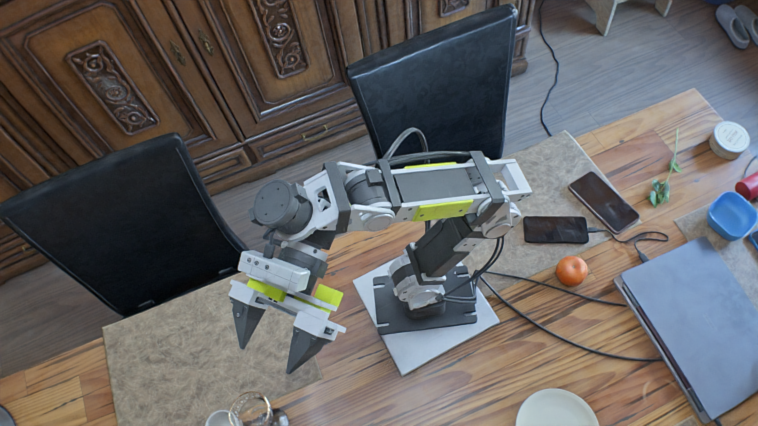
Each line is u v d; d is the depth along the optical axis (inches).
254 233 85.62
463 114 57.81
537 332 44.32
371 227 28.70
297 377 44.34
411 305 41.47
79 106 65.44
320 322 27.03
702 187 49.20
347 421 42.38
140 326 47.77
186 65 66.88
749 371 40.22
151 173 48.41
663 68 93.86
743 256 45.57
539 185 50.84
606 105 91.15
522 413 40.90
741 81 91.12
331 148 92.28
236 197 89.23
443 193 30.02
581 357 43.05
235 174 87.48
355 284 47.18
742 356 40.87
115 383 45.47
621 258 46.70
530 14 85.09
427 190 29.86
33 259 84.04
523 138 89.53
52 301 83.14
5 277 84.19
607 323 44.14
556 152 52.39
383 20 74.11
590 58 96.40
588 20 100.88
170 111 71.87
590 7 102.46
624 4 102.12
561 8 103.00
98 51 60.58
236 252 60.12
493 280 46.74
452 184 30.57
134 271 56.18
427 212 29.57
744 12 96.17
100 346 47.25
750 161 49.70
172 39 63.21
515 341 44.13
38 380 46.15
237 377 44.81
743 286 44.31
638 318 43.81
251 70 71.71
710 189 49.02
